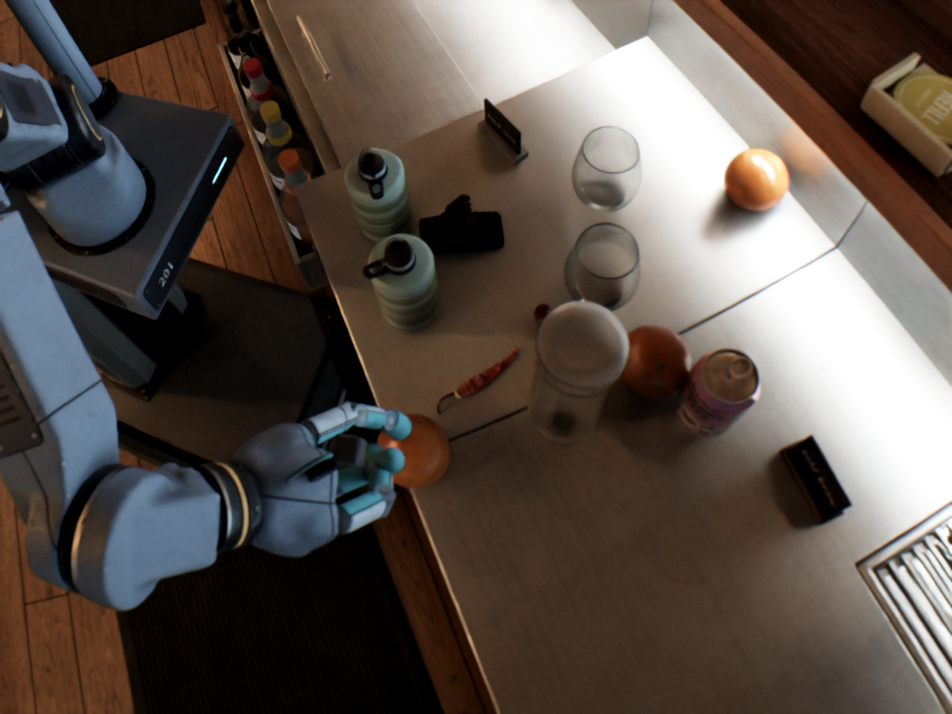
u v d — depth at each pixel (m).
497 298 0.845
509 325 0.818
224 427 1.412
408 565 1.331
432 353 0.821
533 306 0.825
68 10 2.957
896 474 0.571
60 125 0.792
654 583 0.585
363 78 1.264
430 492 0.711
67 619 1.400
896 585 0.520
